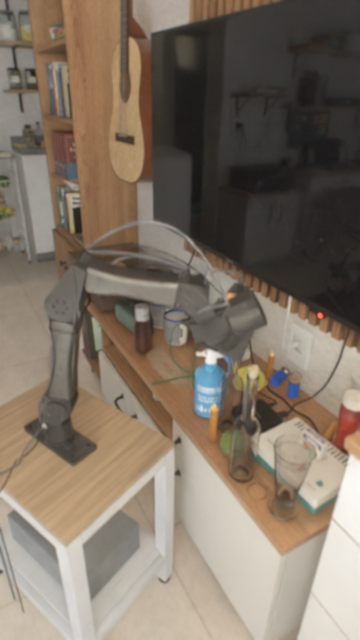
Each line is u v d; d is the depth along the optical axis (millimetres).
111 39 1676
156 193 1431
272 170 914
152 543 1200
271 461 940
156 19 1528
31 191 3266
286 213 904
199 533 1192
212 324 808
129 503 1491
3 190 3606
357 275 776
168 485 1053
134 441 1007
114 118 1675
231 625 1152
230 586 1080
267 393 1220
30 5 1963
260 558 907
